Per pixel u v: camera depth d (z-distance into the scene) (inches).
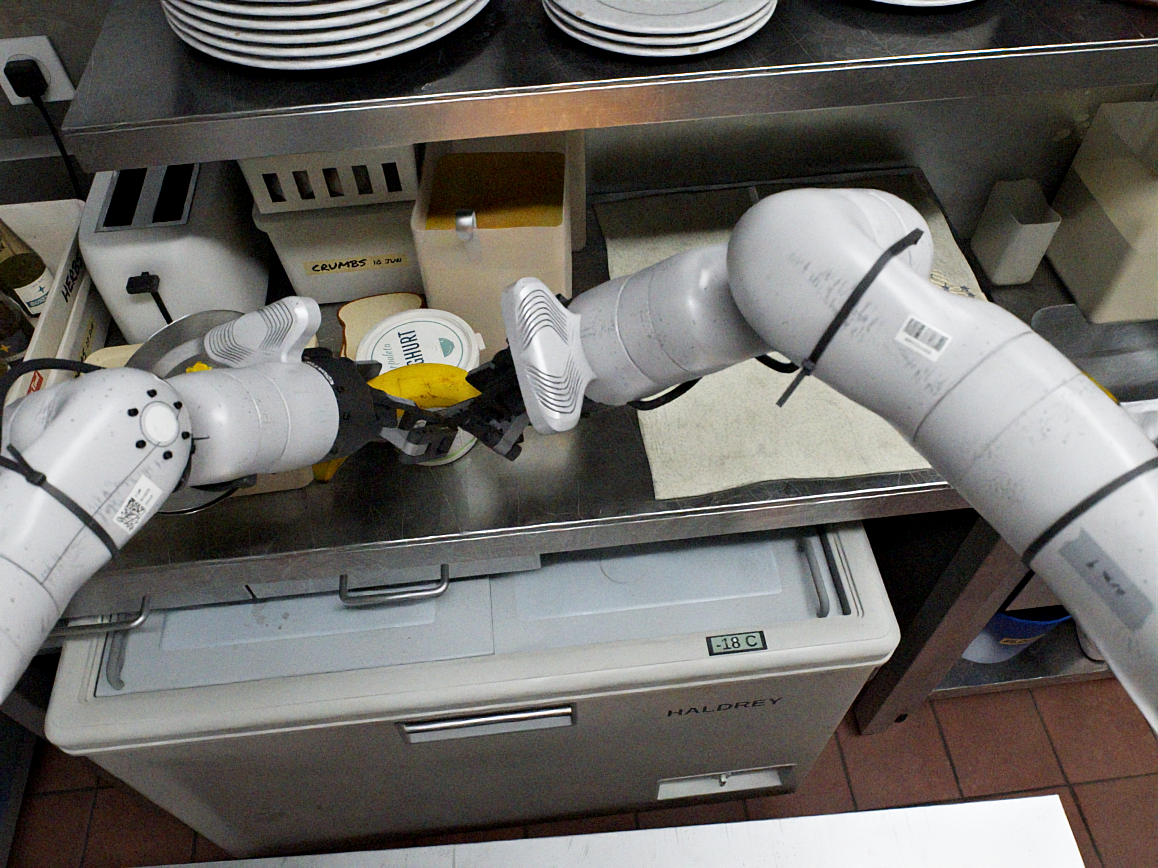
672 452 40.56
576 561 47.22
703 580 46.36
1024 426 13.63
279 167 39.81
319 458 24.18
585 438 41.31
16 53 42.40
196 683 42.79
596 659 42.53
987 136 51.65
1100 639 13.27
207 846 65.08
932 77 30.41
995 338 14.26
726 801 63.27
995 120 50.81
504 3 32.40
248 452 21.07
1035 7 31.42
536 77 29.43
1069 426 13.40
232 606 45.12
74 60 43.36
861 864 36.71
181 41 31.43
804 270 15.28
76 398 16.71
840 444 40.59
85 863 64.52
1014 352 14.10
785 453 40.37
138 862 64.48
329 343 45.32
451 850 37.44
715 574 46.55
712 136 49.71
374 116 29.36
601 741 49.84
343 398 24.26
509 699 42.67
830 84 30.22
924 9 31.48
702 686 43.77
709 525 40.00
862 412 41.65
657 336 19.02
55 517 15.81
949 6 31.57
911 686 60.02
